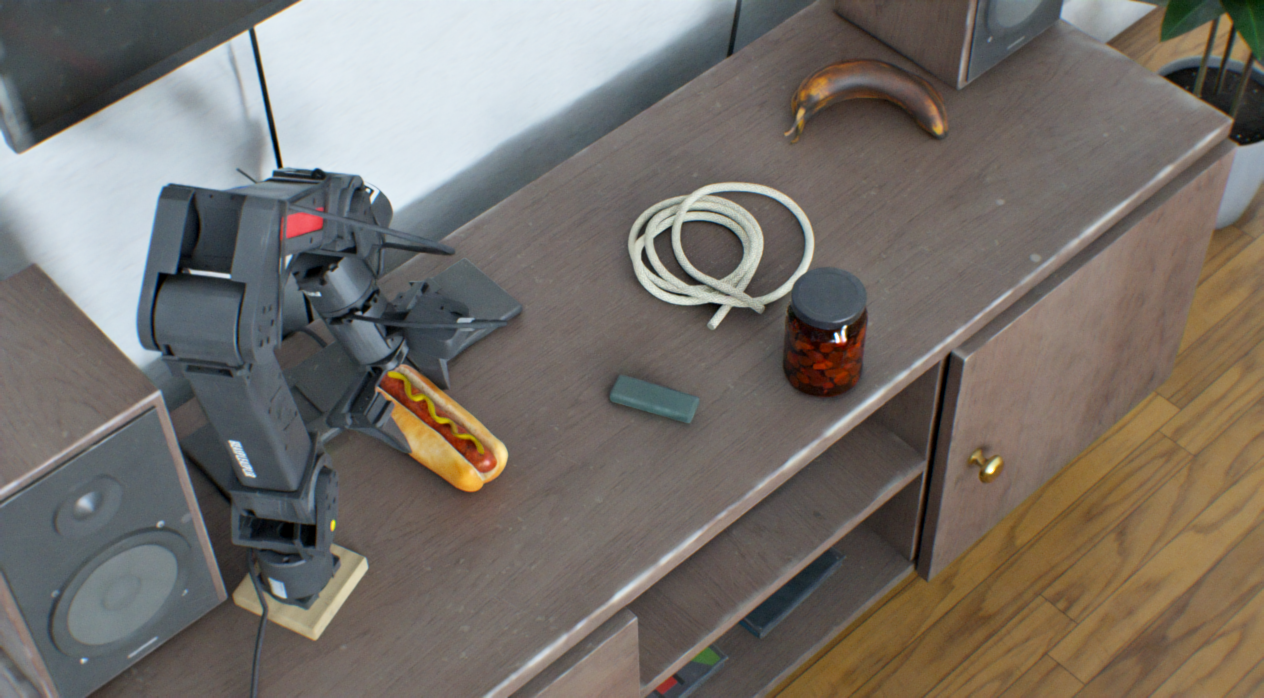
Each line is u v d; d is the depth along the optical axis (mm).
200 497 1733
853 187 1969
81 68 1469
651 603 1885
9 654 1610
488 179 2064
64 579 1483
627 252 1918
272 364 1434
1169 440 2398
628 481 1731
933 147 2005
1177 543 2296
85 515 1449
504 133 2039
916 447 1995
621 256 1915
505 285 1893
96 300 1762
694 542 1695
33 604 1475
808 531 1936
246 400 1410
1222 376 2463
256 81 1745
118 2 1458
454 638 1628
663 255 1914
